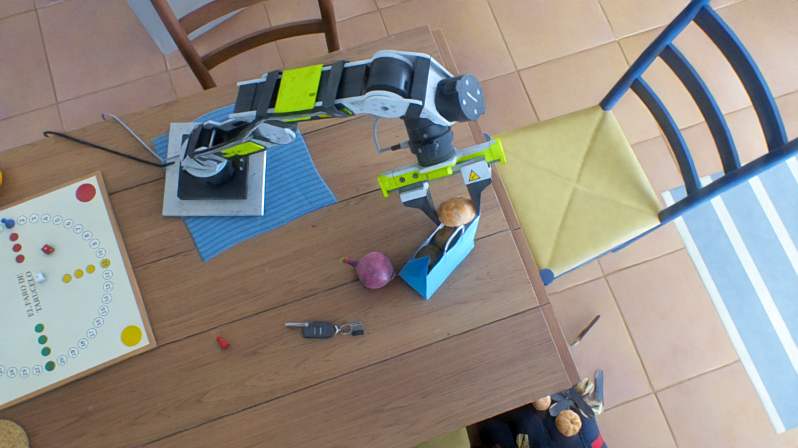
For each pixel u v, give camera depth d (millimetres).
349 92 808
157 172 1295
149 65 2188
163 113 1328
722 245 2061
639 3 2287
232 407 1183
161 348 1207
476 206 898
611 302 2012
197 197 1257
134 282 1226
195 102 1336
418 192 887
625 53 2235
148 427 1171
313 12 2252
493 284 1251
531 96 2186
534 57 2225
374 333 1222
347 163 1308
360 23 2245
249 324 1222
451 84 776
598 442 1509
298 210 1280
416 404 1191
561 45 2239
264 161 1295
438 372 1206
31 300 1213
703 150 2148
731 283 2030
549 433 1477
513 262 1263
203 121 1324
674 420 1925
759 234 2073
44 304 1212
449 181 1303
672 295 2021
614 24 2263
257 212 1267
